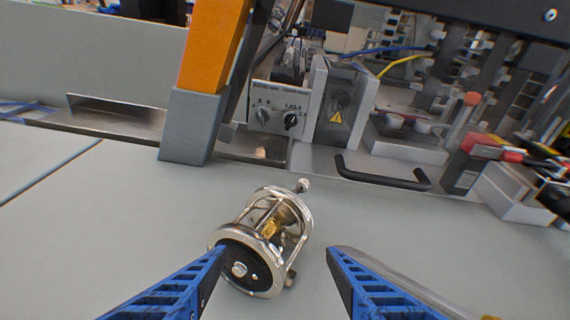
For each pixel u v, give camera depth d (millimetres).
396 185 295
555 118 487
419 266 254
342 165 304
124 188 281
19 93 751
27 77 723
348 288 96
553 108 495
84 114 560
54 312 168
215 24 249
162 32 638
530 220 343
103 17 627
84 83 722
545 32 231
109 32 645
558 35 232
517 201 338
